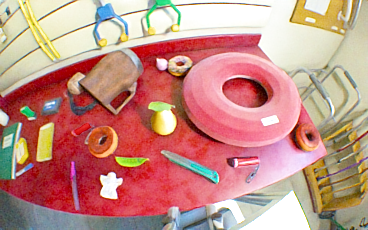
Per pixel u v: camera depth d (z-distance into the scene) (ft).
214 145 1.161
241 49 1.860
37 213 2.566
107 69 1.173
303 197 2.808
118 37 1.462
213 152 1.130
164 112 1.000
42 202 0.840
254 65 1.365
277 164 1.020
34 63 1.322
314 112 3.461
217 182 0.963
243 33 1.763
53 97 1.573
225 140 1.036
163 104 0.968
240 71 1.398
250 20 1.530
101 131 1.158
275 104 1.097
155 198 0.952
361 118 1.697
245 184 0.967
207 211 0.452
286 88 1.169
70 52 1.423
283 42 1.970
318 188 2.628
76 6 1.009
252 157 1.025
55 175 1.018
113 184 0.975
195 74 1.305
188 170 1.062
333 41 1.936
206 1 1.285
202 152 1.136
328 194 2.250
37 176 0.986
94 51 1.594
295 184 3.075
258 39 1.829
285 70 2.645
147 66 1.730
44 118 1.390
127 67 1.255
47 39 1.063
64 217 2.740
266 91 1.348
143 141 1.210
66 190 0.950
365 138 1.514
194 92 1.193
